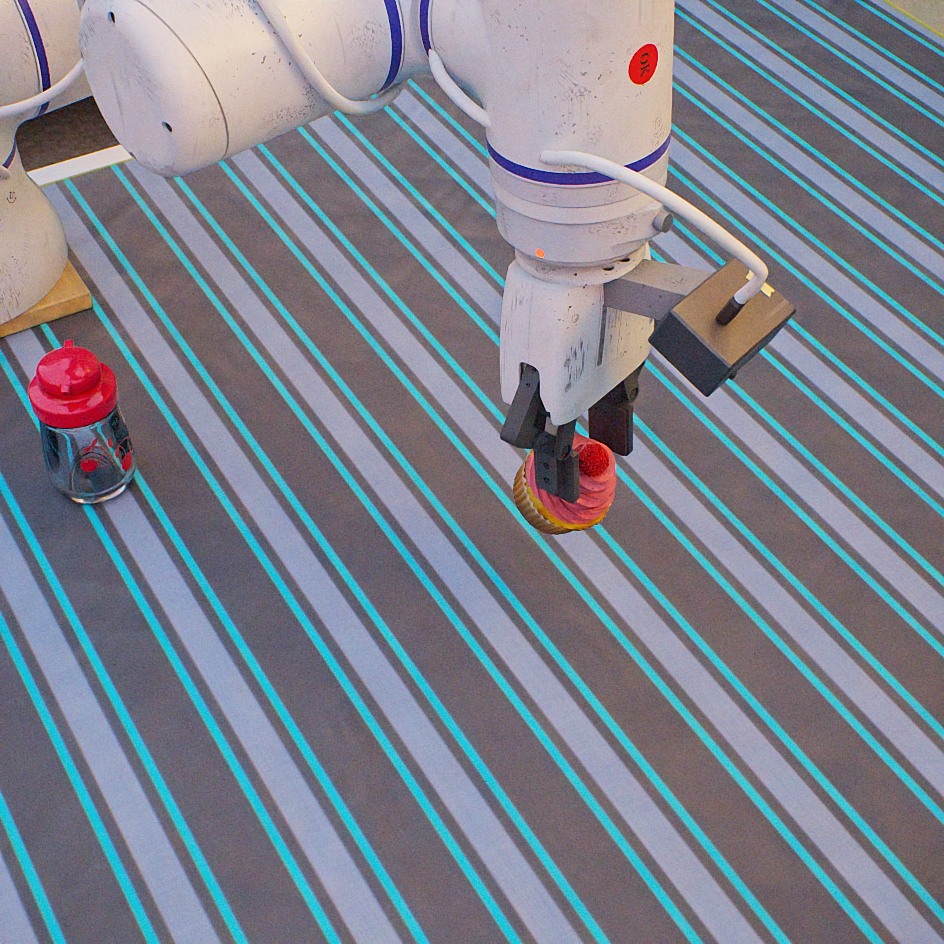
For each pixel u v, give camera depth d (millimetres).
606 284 875
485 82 805
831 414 1201
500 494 1140
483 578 1082
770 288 850
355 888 910
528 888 910
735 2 1663
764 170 1438
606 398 988
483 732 989
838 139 1474
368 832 937
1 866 922
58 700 1008
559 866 920
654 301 854
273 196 1411
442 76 822
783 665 1027
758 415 1200
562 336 875
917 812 947
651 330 951
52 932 892
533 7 748
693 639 1043
